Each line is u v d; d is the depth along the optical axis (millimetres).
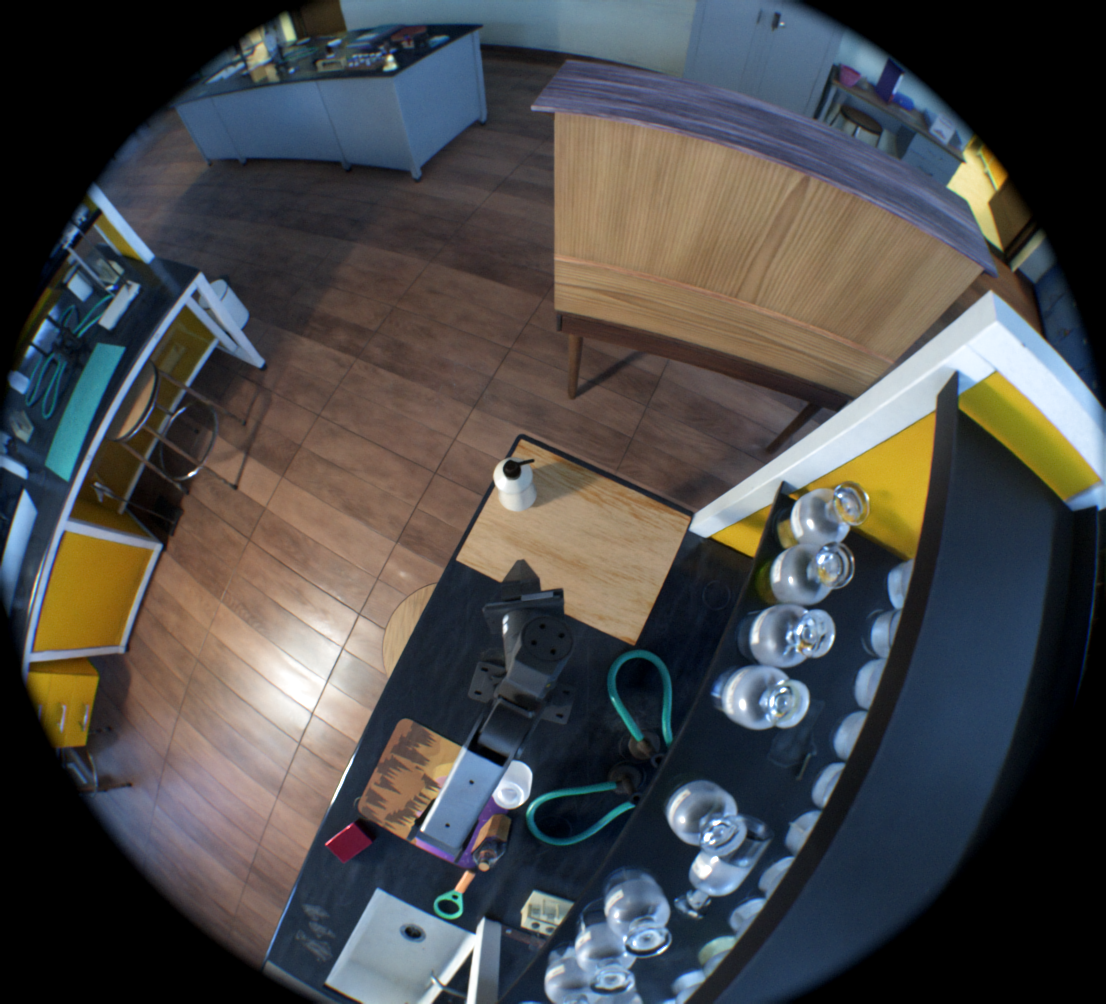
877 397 404
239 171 2542
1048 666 256
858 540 626
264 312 2112
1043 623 268
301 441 1911
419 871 784
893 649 271
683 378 1980
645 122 701
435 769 850
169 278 1220
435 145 2261
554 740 871
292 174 2459
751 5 1541
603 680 903
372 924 883
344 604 1733
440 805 542
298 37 3033
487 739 524
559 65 2823
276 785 1520
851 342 1087
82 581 1211
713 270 1040
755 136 703
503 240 2194
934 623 275
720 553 968
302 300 2121
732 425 1924
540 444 1031
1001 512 297
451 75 1939
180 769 1500
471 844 804
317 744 1580
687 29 2169
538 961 461
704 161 751
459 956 773
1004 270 2359
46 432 1072
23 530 1064
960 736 249
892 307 908
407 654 915
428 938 881
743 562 963
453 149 2442
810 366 1250
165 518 1728
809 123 741
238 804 1479
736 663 585
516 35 2717
